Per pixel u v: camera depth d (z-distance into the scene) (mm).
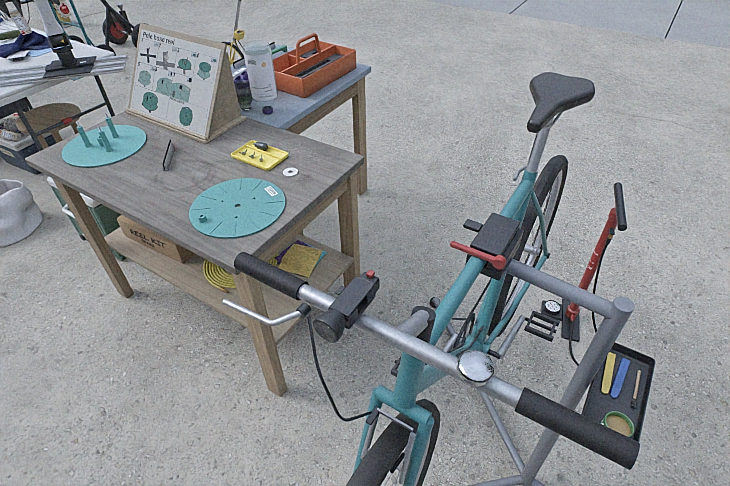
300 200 1388
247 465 1538
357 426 1628
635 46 4177
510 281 1322
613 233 1579
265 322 687
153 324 1978
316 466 1531
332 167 1516
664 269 2152
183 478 1512
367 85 3689
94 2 5562
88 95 3660
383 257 2249
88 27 4883
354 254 1819
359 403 1692
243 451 1572
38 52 2330
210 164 1544
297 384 1754
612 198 2552
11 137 2669
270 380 1664
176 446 1590
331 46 2139
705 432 1587
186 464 1544
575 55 4052
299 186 1441
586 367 997
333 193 1536
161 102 1731
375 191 2645
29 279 2189
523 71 3825
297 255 1813
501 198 2573
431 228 2399
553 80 1057
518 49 4182
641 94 3473
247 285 1298
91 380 1785
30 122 2421
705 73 3723
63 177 1505
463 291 848
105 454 1574
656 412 1643
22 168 2872
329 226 2427
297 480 1500
